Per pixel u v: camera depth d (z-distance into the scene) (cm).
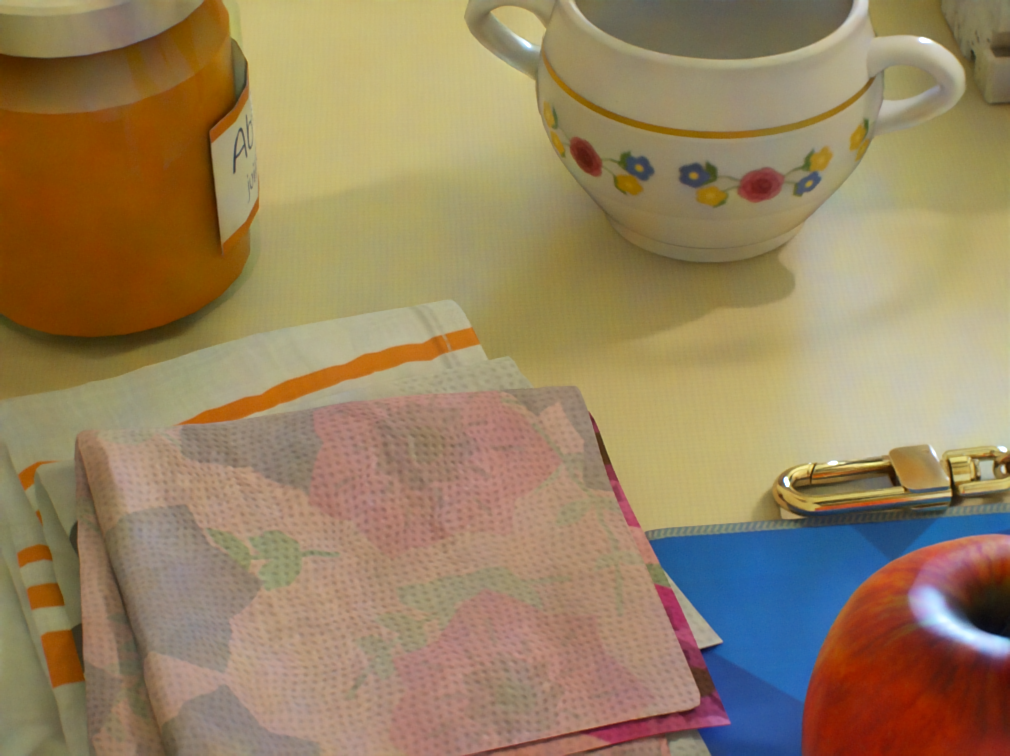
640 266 62.7
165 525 51.2
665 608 51.3
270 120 68.7
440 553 51.9
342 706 48.7
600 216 64.5
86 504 52.4
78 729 48.8
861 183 65.5
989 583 44.1
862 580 52.8
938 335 60.2
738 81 57.8
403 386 56.0
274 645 49.6
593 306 61.4
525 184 65.8
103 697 47.7
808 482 55.5
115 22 54.8
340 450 53.4
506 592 51.1
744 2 65.5
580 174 61.2
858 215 64.3
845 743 42.8
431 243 63.7
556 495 53.5
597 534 52.7
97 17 54.5
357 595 50.9
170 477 52.3
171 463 52.6
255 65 71.1
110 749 46.8
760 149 58.5
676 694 49.3
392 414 54.0
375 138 67.8
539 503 53.2
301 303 61.8
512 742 48.3
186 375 57.1
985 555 44.5
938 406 58.0
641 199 60.1
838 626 44.5
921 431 57.2
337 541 52.0
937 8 73.0
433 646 49.9
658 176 59.2
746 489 55.8
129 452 52.6
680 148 58.6
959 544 45.0
